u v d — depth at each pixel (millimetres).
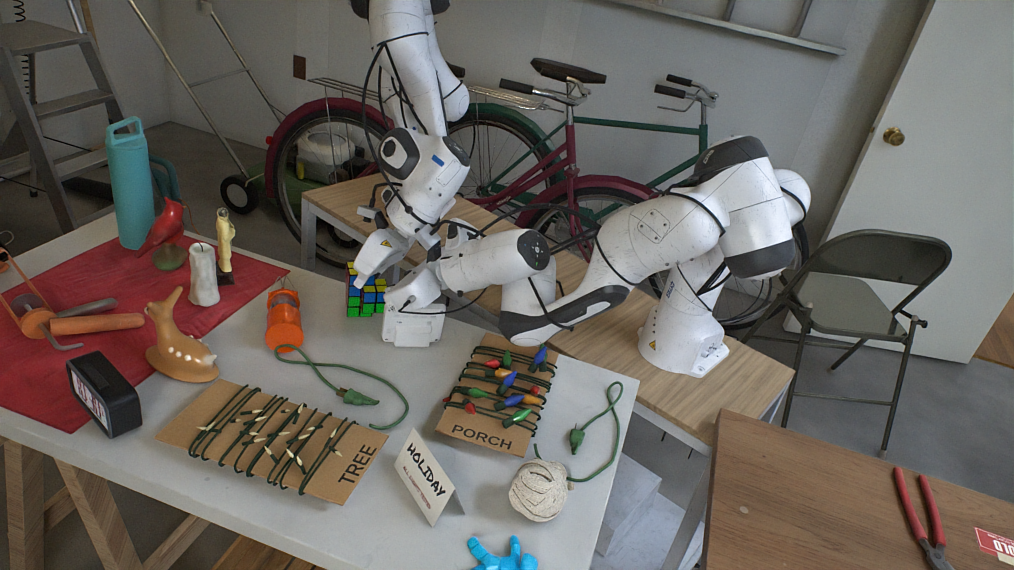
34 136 2289
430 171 1242
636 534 1788
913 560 1085
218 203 3194
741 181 995
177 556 1438
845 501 1171
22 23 2434
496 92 2952
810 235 3129
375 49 1323
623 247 1039
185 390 1122
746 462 1211
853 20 2694
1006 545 1149
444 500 969
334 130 3617
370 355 1280
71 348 1120
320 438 1050
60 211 2397
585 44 3038
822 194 3030
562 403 1259
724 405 1415
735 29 2764
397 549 939
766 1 2754
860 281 2635
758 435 1280
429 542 957
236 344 1240
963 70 2476
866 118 2841
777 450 1253
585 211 2912
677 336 1452
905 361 2402
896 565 1071
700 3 2828
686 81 2901
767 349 2952
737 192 996
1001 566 1107
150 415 1064
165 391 1112
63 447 988
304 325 1321
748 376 1519
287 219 2881
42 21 3008
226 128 3815
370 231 1776
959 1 2361
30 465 1242
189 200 3170
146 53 3604
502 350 1301
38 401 1048
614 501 1735
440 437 1132
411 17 1309
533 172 2521
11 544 1372
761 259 1000
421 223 1278
